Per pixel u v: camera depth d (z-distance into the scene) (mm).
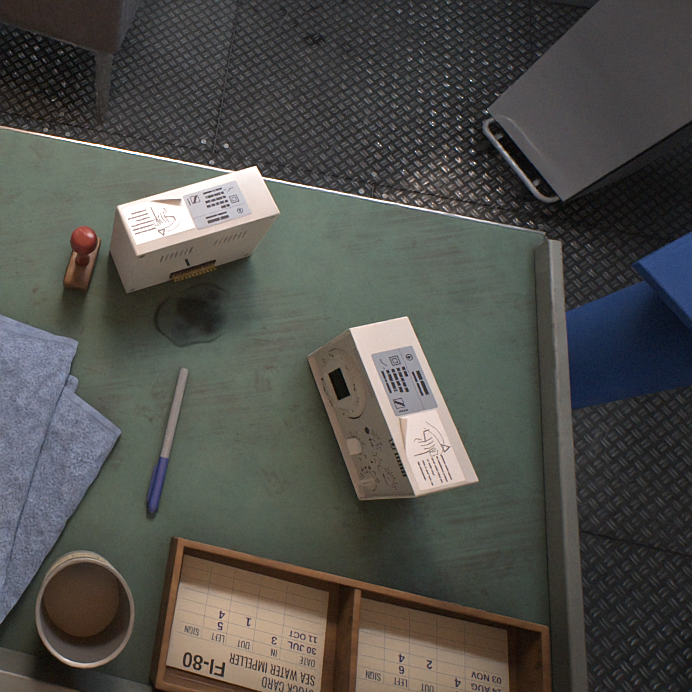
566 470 518
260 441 547
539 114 1551
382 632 488
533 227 1662
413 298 596
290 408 558
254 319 588
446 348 579
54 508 513
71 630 491
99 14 1380
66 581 503
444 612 495
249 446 545
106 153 653
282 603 495
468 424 553
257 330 584
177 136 1760
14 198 633
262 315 589
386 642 486
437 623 491
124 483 534
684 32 1211
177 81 1829
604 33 1343
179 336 581
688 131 1335
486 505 529
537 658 462
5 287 598
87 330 583
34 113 1785
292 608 494
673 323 707
